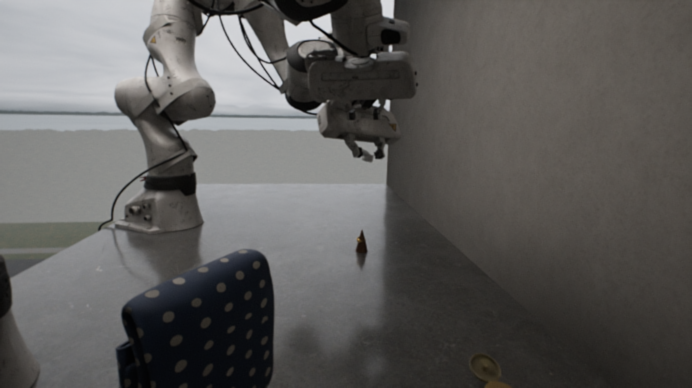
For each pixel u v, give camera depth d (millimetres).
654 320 558
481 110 1108
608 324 643
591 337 682
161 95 823
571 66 731
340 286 607
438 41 1466
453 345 453
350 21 539
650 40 563
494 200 1033
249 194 1314
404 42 554
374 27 544
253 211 1079
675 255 526
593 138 675
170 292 258
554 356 435
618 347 623
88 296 560
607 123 644
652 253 561
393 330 483
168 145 856
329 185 1515
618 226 622
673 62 528
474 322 505
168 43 840
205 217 1007
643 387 577
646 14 569
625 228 608
